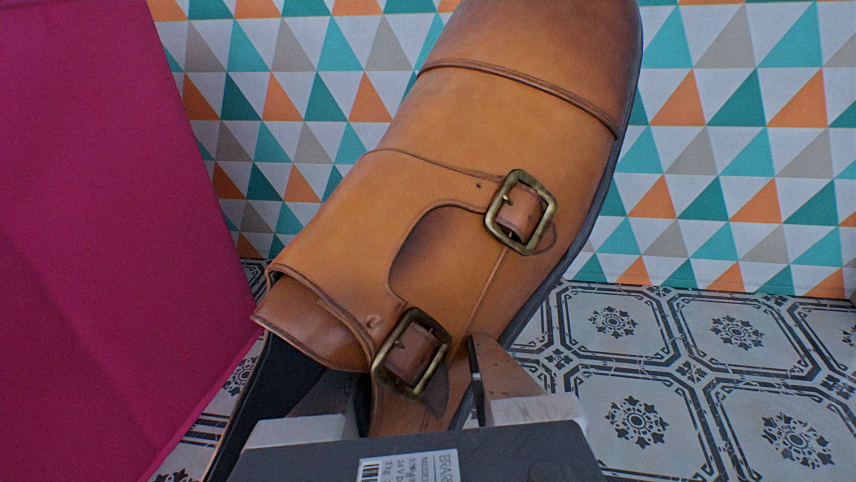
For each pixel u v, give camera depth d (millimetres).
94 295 239
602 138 160
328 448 86
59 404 226
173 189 287
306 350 116
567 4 159
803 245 380
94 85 228
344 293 117
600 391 330
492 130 146
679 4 298
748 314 390
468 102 151
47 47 203
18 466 208
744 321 383
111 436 258
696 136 344
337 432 101
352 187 134
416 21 332
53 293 219
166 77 273
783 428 298
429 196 132
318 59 361
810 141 332
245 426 166
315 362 187
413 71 353
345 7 335
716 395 322
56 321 220
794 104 320
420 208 130
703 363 347
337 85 371
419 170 135
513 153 146
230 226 480
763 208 367
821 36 295
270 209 457
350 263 120
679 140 348
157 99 268
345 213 128
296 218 458
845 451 283
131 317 264
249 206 460
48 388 219
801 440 291
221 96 395
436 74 167
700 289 421
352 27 342
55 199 214
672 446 291
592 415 313
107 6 231
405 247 128
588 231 174
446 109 151
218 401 337
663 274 420
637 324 386
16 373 203
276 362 163
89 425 243
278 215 460
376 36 343
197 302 315
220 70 381
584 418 97
